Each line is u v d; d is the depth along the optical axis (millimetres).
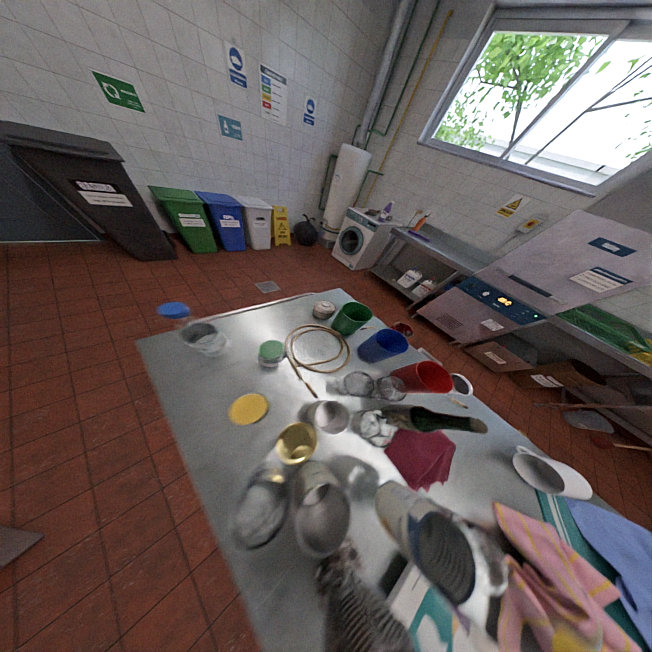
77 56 938
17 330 992
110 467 748
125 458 776
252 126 1505
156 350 374
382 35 1438
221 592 624
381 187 2137
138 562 621
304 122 1657
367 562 254
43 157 892
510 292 1321
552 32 1052
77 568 586
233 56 1171
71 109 1050
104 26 910
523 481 391
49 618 525
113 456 771
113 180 1076
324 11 1204
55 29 863
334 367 462
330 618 170
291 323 526
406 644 143
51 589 553
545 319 1292
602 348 1163
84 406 854
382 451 357
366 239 2092
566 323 1225
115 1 877
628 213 1098
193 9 985
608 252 938
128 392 935
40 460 713
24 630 506
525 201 1401
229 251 2071
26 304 1097
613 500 1240
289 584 225
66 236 1495
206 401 336
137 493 721
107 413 859
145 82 1095
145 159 1359
